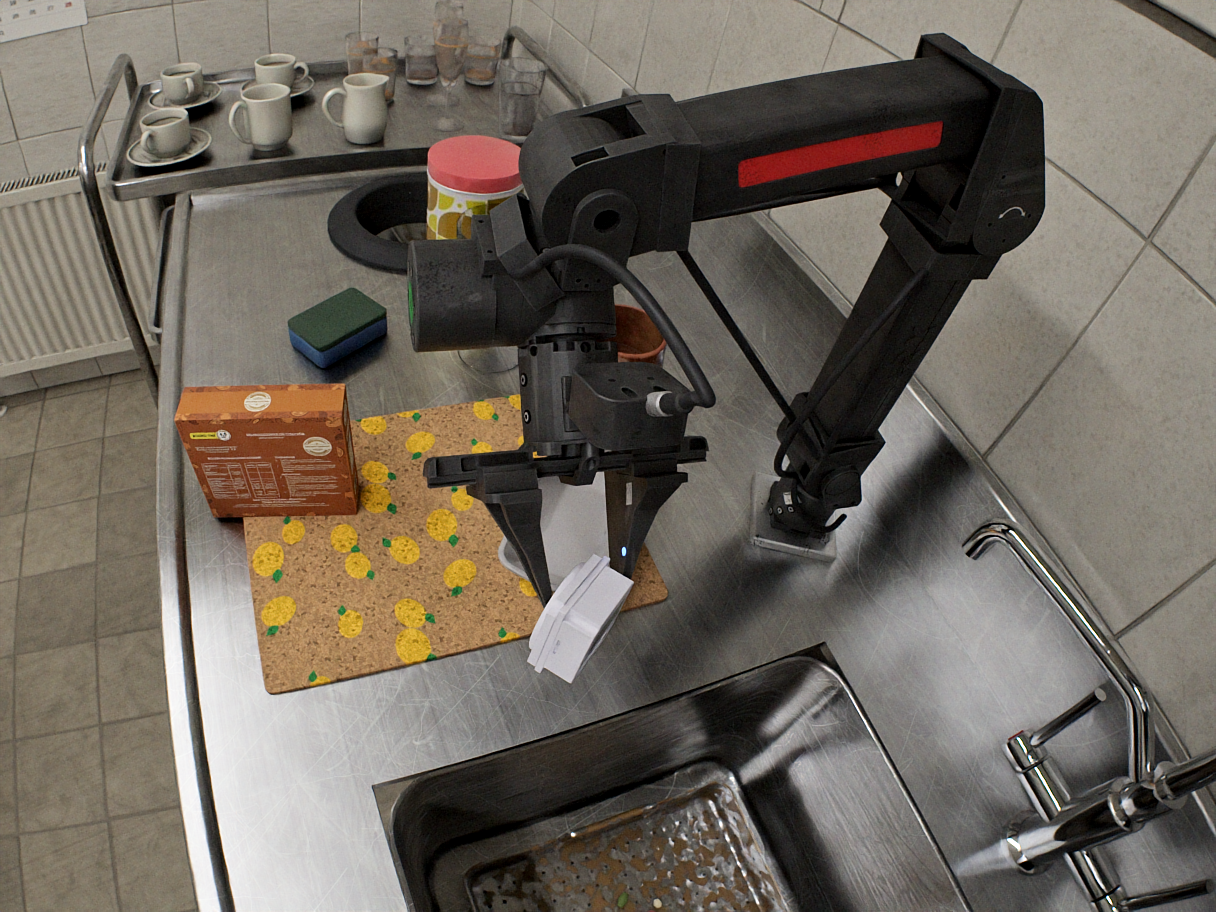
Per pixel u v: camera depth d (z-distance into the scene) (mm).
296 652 519
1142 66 370
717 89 848
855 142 327
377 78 1038
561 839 622
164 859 1081
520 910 646
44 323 1483
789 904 694
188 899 1047
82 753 1163
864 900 586
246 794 447
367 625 545
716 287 912
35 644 1274
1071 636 509
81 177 830
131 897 1021
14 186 1211
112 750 1183
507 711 525
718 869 702
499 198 681
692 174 316
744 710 673
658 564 635
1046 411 530
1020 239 386
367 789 468
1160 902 374
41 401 1682
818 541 665
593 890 670
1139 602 470
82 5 1050
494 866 656
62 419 1659
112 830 1088
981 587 597
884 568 674
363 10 1329
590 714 534
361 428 672
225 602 537
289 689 500
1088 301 470
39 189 1230
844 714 589
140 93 1107
